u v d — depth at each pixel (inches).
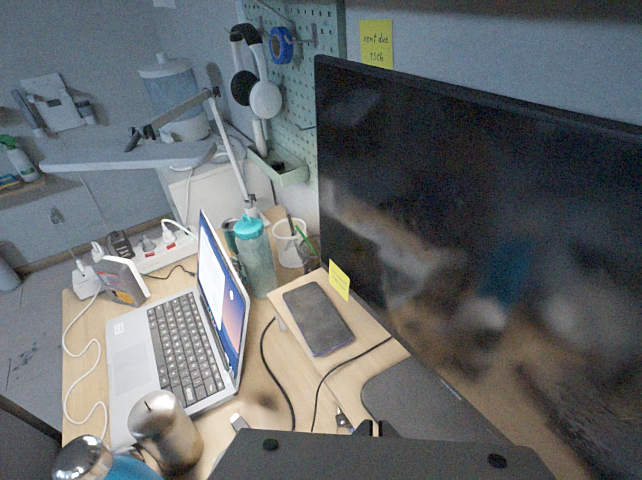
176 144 21.05
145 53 76.67
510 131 9.64
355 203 17.32
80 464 13.16
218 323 27.93
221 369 26.97
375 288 18.39
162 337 29.82
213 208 43.29
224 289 25.56
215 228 44.79
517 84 14.15
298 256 35.28
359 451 5.25
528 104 9.19
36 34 66.89
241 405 25.29
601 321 9.29
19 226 80.64
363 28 20.43
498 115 9.78
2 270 79.17
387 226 15.77
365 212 16.85
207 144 20.55
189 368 27.25
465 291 13.06
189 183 40.24
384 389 20.37
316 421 23.90
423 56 17.62
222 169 41.42
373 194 15.85
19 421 24.23
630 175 7.75
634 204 7.86
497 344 12.59
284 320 25.68
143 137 21.88
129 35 73.79
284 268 36.06
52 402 58.72
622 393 9.48
